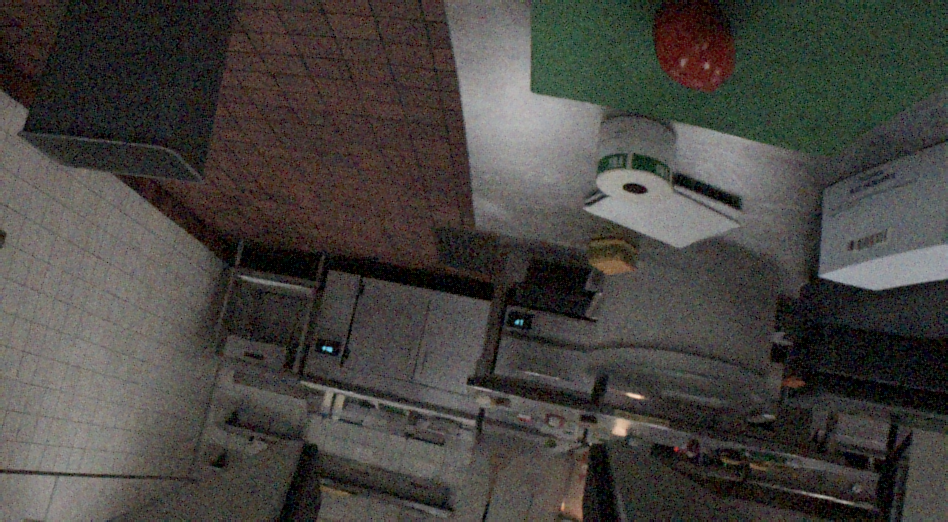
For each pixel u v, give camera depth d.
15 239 3.859
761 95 0.411
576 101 0.588
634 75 0.485
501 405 3.020
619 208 0.736
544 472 5.080
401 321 5.055
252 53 2.775
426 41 2.273
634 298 1.005
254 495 0.095
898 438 3.170
